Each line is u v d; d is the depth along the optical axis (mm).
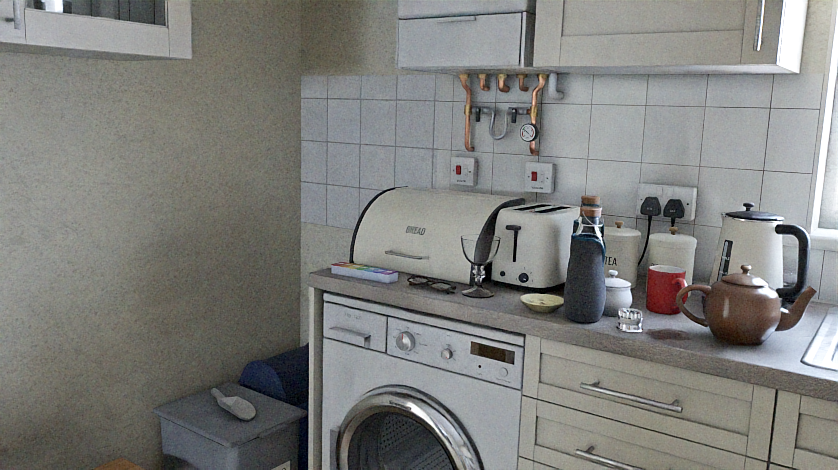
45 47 1601
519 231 1744
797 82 1723
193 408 2229
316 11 2561
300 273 2761
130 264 2155
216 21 2305
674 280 1571
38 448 1989
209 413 2197
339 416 1958
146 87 2129
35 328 1942
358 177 2542
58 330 1996
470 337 1680
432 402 1751
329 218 2643
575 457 1541
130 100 2091
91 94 1993
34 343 1945
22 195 1872
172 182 2242
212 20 2292
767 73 1750
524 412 1599
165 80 2178
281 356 2493
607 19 1667
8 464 1926
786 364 1293
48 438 2009
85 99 1980
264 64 2490
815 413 1263
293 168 2664
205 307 2406
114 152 2070
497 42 1836
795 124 1736
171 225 2258
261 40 2466
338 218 2618
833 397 1224
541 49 1760
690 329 1490
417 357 1776
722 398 1358
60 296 1989
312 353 1956
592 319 1498
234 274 2492
